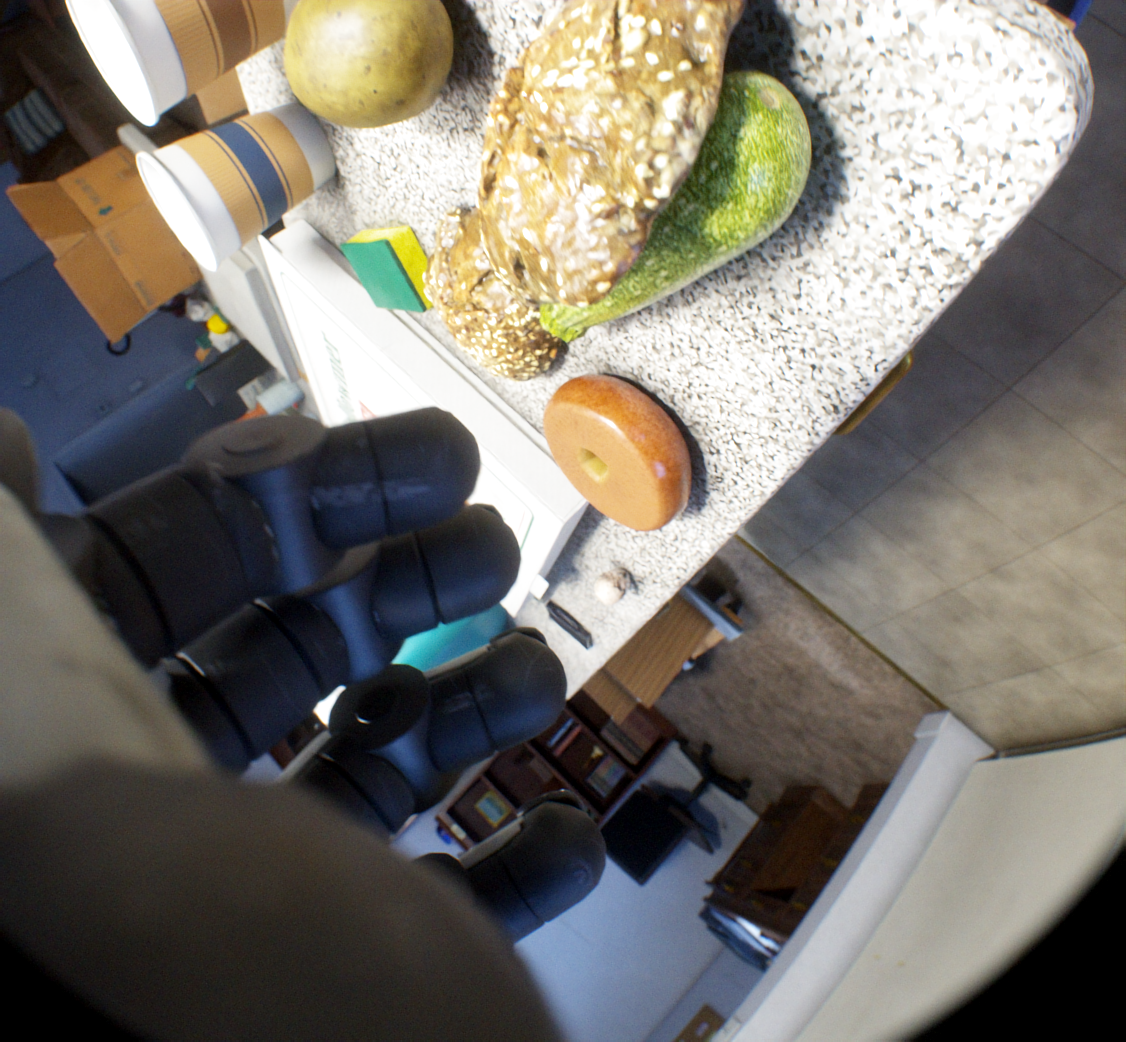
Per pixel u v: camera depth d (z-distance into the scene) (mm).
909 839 1683
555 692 143
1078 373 1019
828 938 1550
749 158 176
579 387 358
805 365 267
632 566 535
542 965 3648
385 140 395
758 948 2679
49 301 6123
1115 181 811
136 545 90
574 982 3602
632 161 163
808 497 1765
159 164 387
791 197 187
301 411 2286
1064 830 1206
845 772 2704
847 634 2038
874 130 187
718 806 4173
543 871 124
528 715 140
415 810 139
